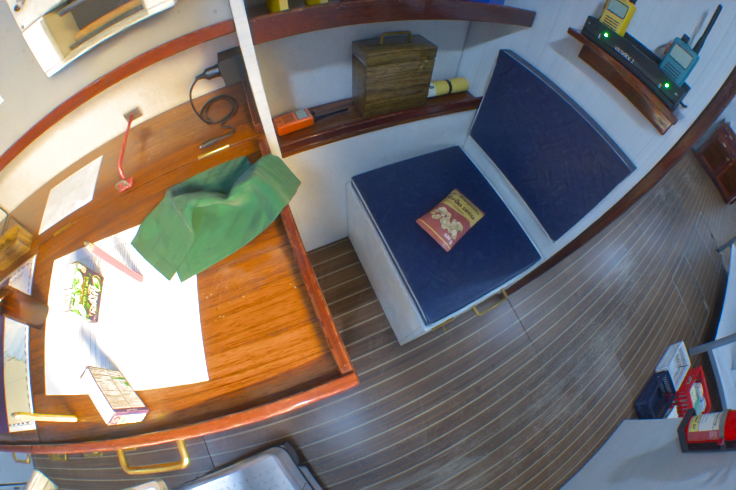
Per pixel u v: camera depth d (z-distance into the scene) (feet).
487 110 2.613
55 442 0.675
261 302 1.195
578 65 1.517
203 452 2.716
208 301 1.185
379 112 2.579
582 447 2.621
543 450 2.711
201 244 1.311
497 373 3.337
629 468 1.674
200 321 1.137
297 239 1.253
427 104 2.741
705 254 4.227
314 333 1.138
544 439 2.793
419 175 2.972
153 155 1.661
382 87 2.320
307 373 1.056
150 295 1.177
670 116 0.829
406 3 1.333
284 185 1.415
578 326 3.593
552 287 3.935
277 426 3.004
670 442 1.411
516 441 2.835
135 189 1.512
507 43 2.073
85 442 0.692
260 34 1.208
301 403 0.925
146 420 0.881
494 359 3.436
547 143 2.049
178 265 1.246
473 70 2.694
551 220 2.333
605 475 1.921
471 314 3.761
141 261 1.264
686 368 2.584
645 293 3.792
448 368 3.403
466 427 3.000
